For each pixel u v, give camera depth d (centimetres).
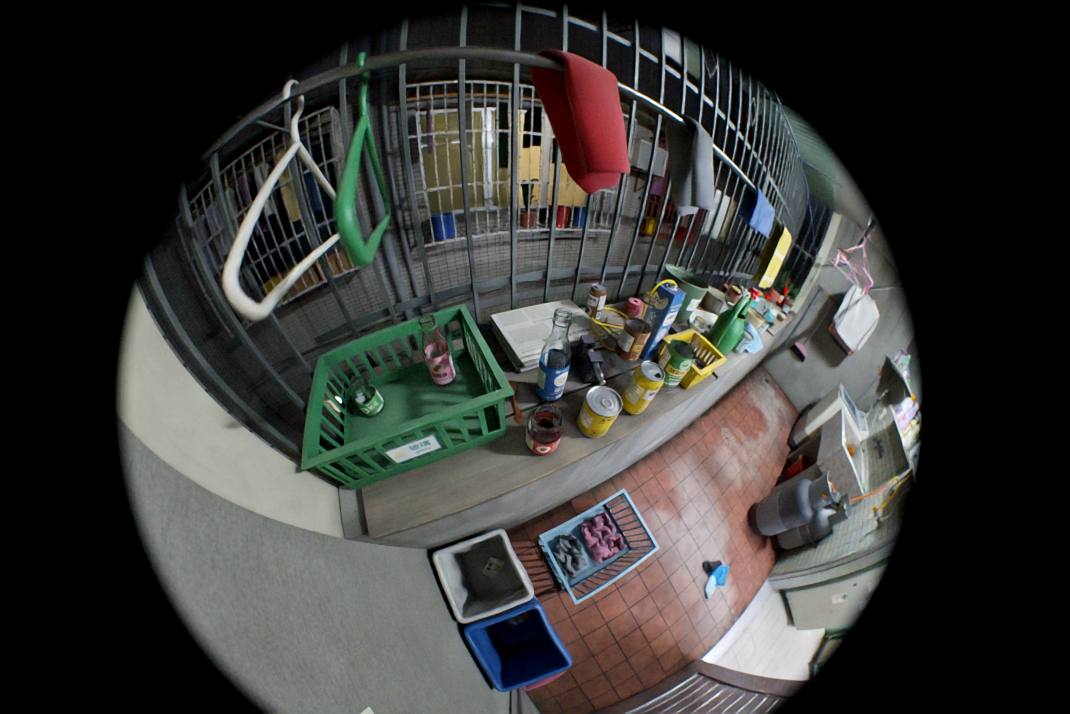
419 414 48.6
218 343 119.5
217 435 12.5
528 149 155.4
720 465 137.9
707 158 15.8
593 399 42.1
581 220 214.8
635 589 95.2
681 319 73.3
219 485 10.8
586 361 51.9
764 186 42.6
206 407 11.1
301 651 8.4
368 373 56.5
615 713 38.8
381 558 42.9
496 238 228.0
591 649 75.5
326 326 209.1
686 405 73.7
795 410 170.9
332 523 32.5
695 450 146.8
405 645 28.5
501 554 109.9
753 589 74.9
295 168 14.3
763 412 168.6
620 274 342.9
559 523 121.3
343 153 82.1
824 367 118.7
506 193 194.1
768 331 88.5
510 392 34.1
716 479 131.5
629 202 233.6
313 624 13.8
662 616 82.1
